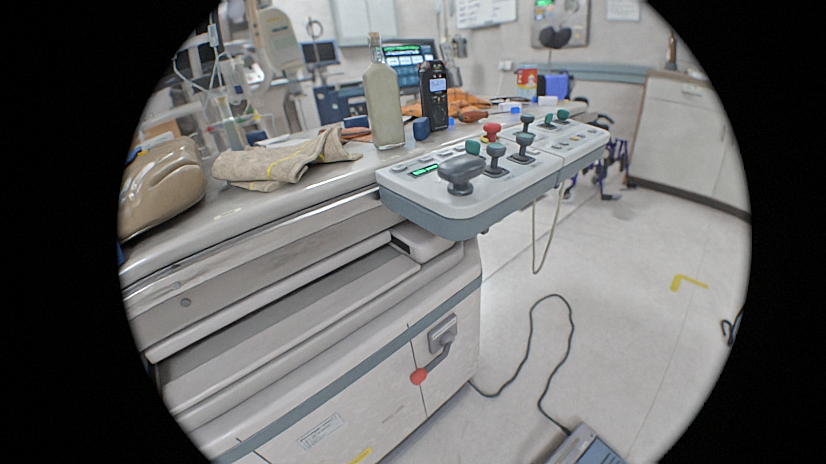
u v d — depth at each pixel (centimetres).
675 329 99.1
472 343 73.8
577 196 204.3
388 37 303.8
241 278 41.5
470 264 61.7
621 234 158.0
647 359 90.7
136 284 25.3
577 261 141.0
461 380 78.6
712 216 166.4
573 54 248.7
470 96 80.8
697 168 170.1
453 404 85.1
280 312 48.2
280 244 32.4
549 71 191.4
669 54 176.3
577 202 196.2
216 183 42.8
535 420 79.2
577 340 101.7
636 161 201.5
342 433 50.1
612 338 100.4
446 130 59.3
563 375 90.6
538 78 183.0
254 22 88.2
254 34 90.3
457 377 75.8
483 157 39.6
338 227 50.3
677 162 179.3
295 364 41.6
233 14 58.5
